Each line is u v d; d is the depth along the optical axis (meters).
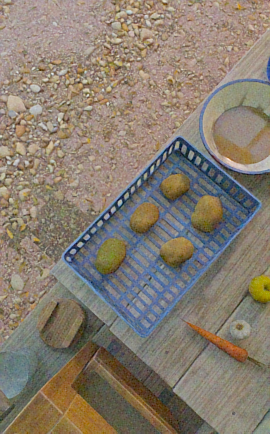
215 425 0.747
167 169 0.868
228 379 0.766
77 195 1.763
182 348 0.781
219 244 0.824
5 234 1.729
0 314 1.649
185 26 1.948
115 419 0.786
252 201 0.776
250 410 0.752
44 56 1.931
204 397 0.759
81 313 1.027
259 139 0.844
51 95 1.878
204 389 0.763
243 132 0.849
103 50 1.943
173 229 0.837
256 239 0.827
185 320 0.793
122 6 2.001
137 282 0.810
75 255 0.829
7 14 1.984
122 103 1.862
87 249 0.829
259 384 0.762
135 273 0.817
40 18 1.978
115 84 1.871
